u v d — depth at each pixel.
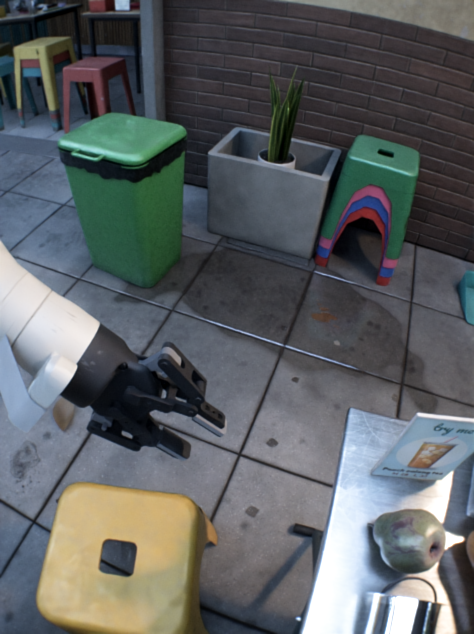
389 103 1.416
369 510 0.454
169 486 0.997
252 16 1.370
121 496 0.660
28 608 0.744
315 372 1.267
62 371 0.282
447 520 0.441
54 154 2.245
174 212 1.406
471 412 1.173
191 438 1.097
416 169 1.291
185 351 1.301
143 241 1.321
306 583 0.837
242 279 1.549
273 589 0.826
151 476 1.012
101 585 0.552
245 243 1.700
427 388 1.236
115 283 1.501
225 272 1.571
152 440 0.398
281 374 1.257
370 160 1.302
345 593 0.386
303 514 0.958
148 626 0.513
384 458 0.447
